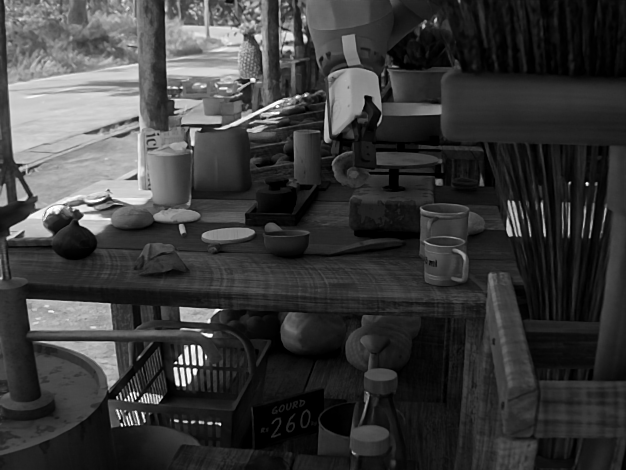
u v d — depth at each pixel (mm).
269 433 1523
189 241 1319
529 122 466
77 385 935
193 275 1140
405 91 2422
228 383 2124
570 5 449
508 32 461
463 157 1774
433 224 1177
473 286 1082
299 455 1044
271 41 3914
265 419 1510
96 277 1130
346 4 1204
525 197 685
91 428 848
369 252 1249
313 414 1569
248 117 3253
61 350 1012
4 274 817
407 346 2141
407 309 1042
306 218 1468
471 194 1668
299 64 10939
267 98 4003
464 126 472
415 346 2365
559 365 632
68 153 7059
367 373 800
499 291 703
